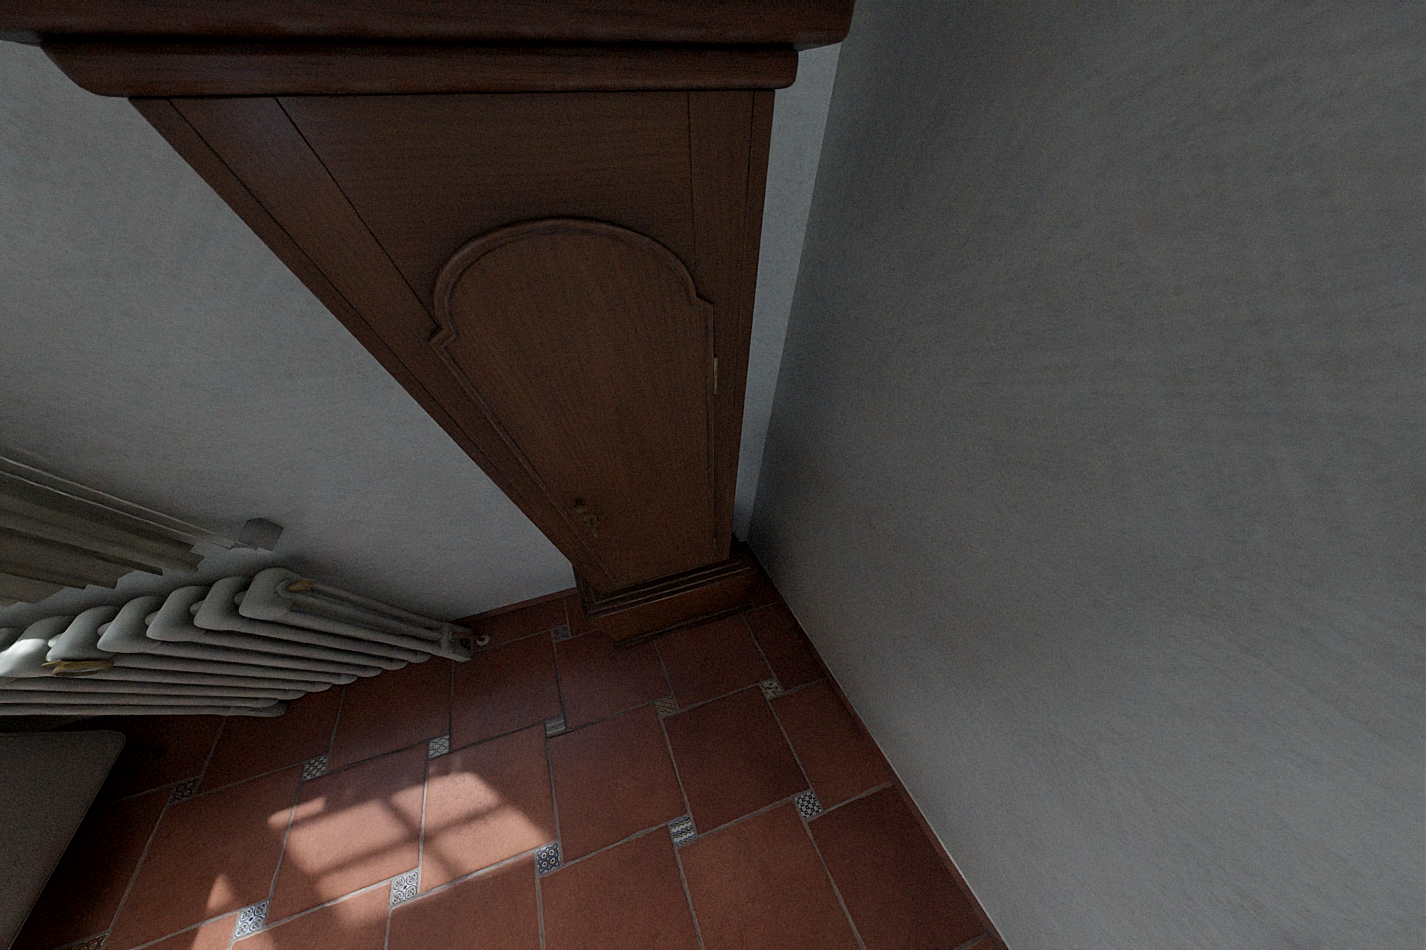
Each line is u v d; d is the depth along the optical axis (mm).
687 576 985
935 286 395
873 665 871
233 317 429
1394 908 258
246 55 177
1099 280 278
